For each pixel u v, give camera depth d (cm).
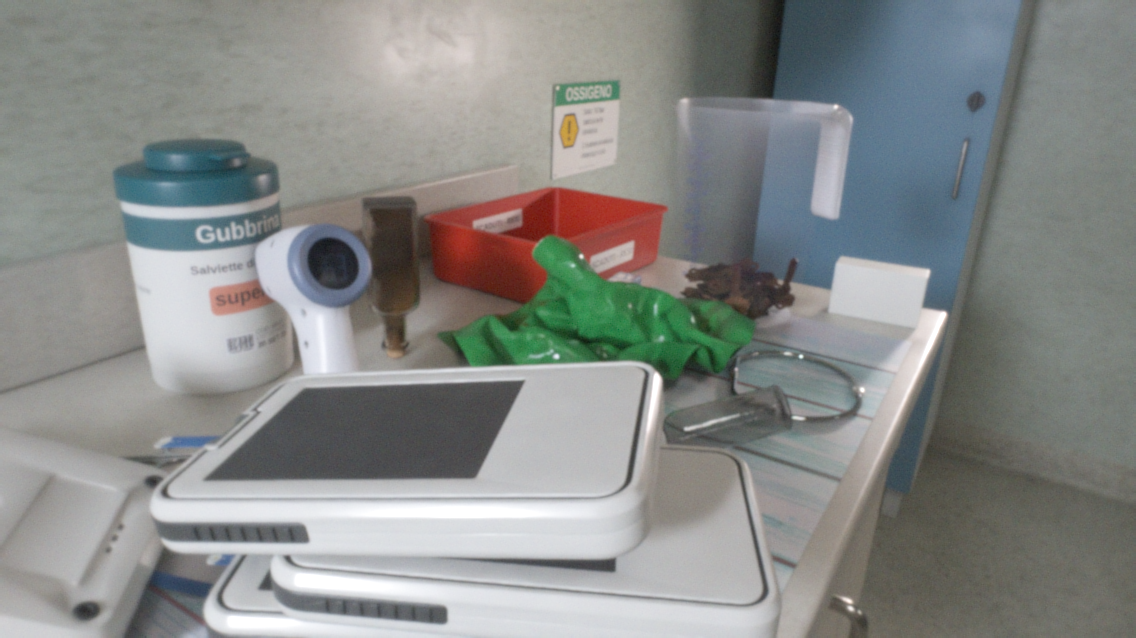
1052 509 202.5
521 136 106.2
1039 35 189.2
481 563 27.6
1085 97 187.8
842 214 177.4
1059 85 189.9
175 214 50.5
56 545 32.4
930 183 165.5
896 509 194.8
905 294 73.7
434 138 91.1
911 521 195.1
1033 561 181.6
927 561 180.2
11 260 55.3
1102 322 199.6
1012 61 160.1
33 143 54.8
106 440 49.4
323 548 26.4
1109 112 186.1
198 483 28.3
